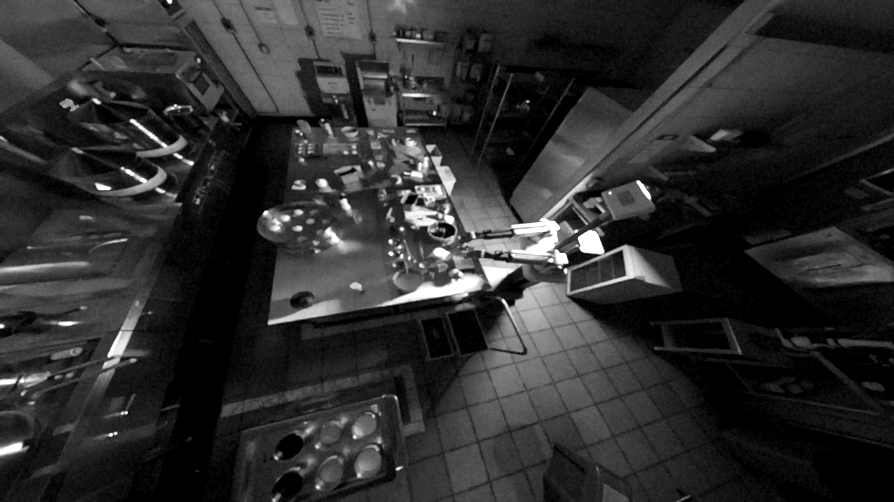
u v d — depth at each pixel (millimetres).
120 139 1793
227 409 1658
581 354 2179
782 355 1662
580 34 3624
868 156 2475
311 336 2009
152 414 1312
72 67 2012
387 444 1084
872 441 1441
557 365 2095
